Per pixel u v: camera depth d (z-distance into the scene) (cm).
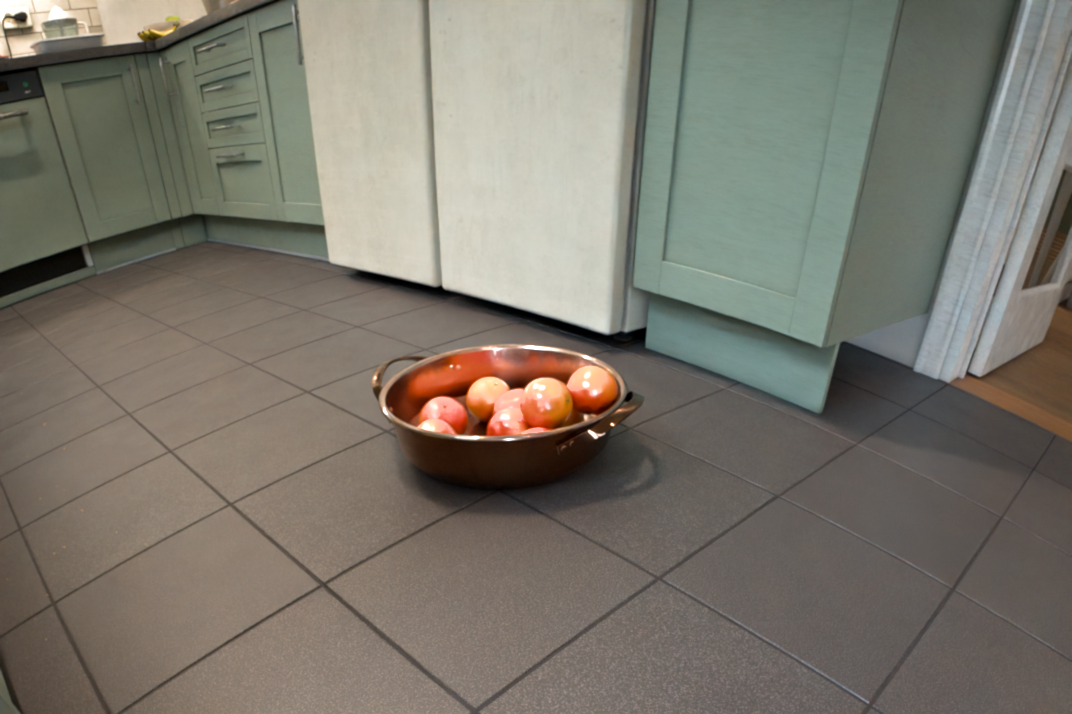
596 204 109.7
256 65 144.8
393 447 99.5
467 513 87.6
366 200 147.0
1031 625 82.4
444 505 88.7
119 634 68.6
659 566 82.5
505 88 102.8
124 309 165.5
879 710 69.7
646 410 113.4
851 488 101.1
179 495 88.9
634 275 119.5
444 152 122.1
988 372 158.2
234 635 69.7
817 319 102.2
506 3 89.5
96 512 85.7
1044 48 85.3
